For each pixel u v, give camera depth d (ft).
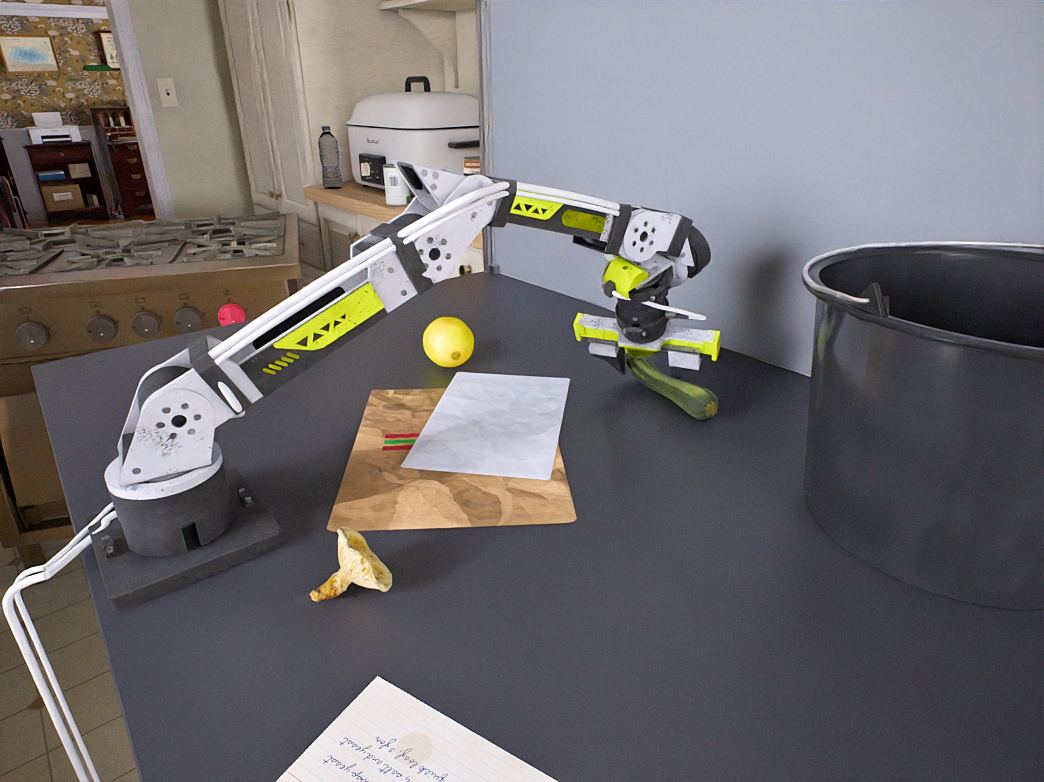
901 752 1.342
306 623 1.687
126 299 4.918
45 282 4.711
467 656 1.583
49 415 2.788
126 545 1.907
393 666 1.559
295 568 1.881
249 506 2.074
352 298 1.883
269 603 1.755
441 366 3.213
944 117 2.354
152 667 1.566
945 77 2.319
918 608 1.705
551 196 2.034
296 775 1.314
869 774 1.301
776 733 1.385
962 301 2.183
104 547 1.865
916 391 1.561
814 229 2.842
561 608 1.723
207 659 1.586
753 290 3.160
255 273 5.072
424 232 1.850
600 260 3.930
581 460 2.396
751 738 1.375
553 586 1.799
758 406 2.772
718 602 1.735
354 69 7.610
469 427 2.622
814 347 1.943
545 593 1.775
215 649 1.613
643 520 2.064
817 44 2.629
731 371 3.109
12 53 20.667
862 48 2.504
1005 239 2.307
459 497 2.185
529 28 3.881
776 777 1.298
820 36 2.612
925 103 2.389
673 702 1.458
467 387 2.969
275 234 6.083
